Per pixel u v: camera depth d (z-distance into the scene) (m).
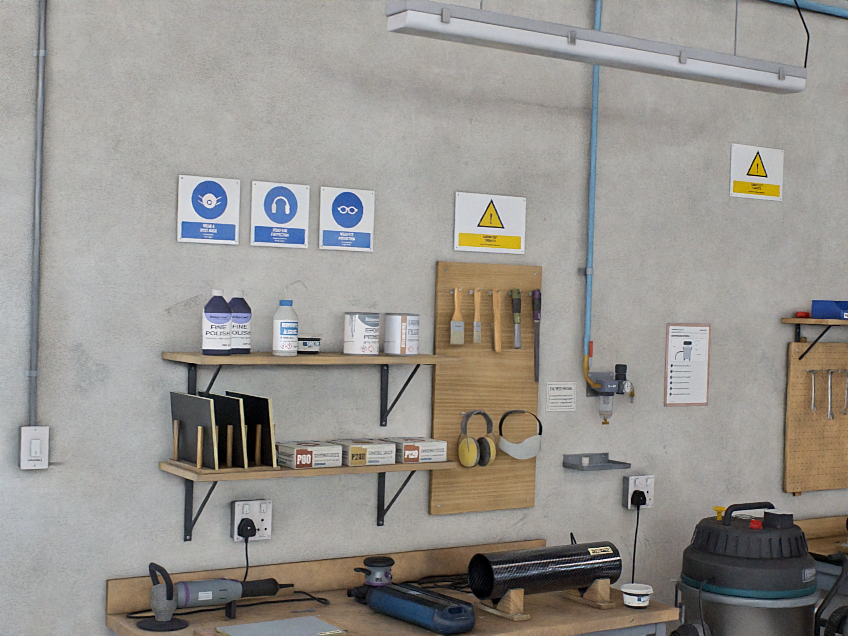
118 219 3.773
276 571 4.063
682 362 5.000
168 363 3.870
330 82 4.135
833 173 5.437
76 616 3.744
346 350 3.995
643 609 4.041
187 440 3.778
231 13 3.943
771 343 5.268
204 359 3.605
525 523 4.617
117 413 3.790
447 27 3.356
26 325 3.639
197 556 3.941
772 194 5.239
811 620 4.360
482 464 4.353
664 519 4.980
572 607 4.039
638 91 4.838
